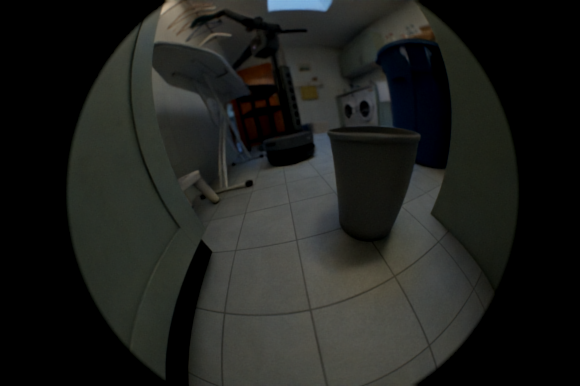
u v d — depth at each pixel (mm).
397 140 145
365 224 265
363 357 70
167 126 548
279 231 405
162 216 173
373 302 161
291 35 1422
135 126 96
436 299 87
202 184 579
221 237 420
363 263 247
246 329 154
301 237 366
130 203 98
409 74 334
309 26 1119
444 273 118
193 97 821
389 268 210
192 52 242
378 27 648
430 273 144
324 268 265
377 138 157
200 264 281
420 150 547
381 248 263
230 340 125
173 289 128
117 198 70
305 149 941
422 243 217
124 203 85
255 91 1698
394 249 245
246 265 307
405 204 361
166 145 558
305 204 505
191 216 261
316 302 198
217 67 492
